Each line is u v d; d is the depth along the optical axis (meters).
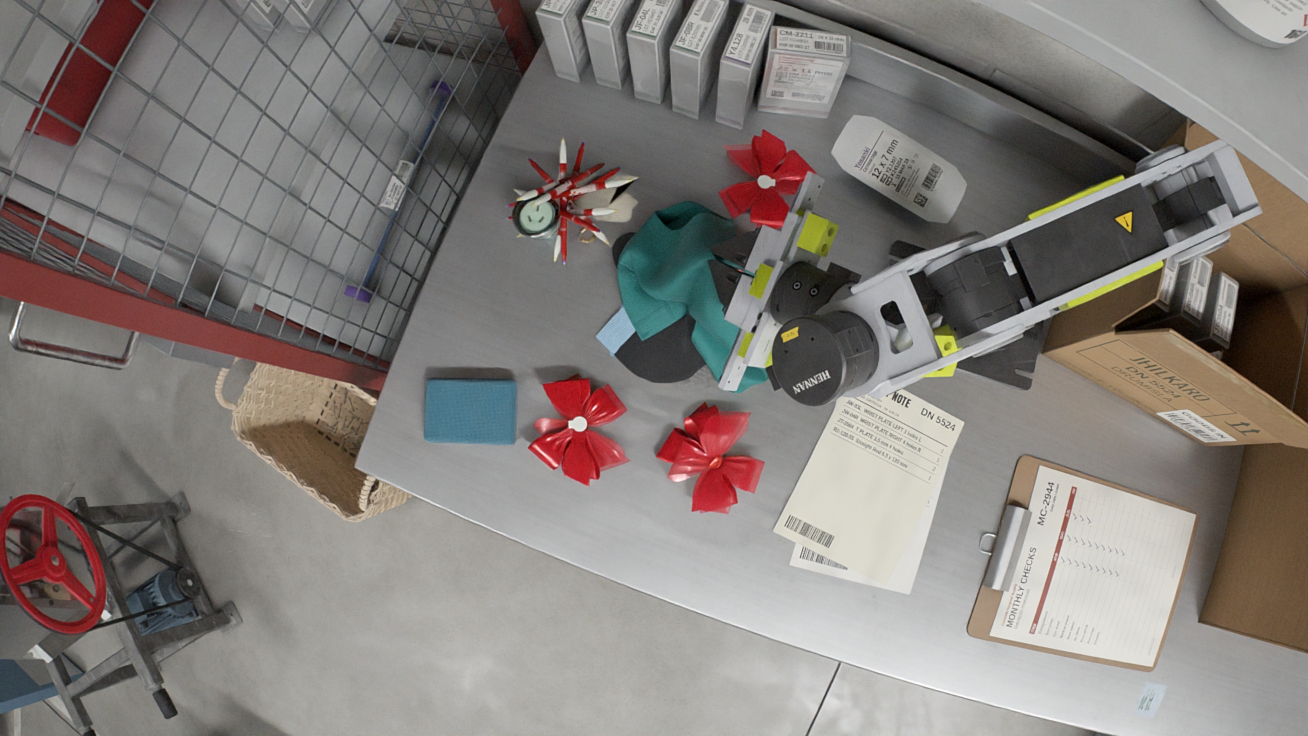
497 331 0.833
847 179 0.846
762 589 0.802
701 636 1.692
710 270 0.674
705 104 0.857
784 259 0.606
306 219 1.162
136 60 0.736
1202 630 0.784
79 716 1.257
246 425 1.478
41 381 1.776
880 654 0.793
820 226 0.575
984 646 0.791
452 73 1.183
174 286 1.106
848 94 0.857
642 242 0.810
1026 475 0.807
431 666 1.690
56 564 1.095
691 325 0.805
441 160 1.167
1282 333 0.695
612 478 0.816
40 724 1.659
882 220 0.841
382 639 1.697
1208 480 0.804
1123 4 0.299
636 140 0.853
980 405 0.819
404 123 1.176
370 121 1.178
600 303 0.835
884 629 0.796
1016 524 0.788
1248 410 0.607
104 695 1.675
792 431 0.819
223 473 1.741
